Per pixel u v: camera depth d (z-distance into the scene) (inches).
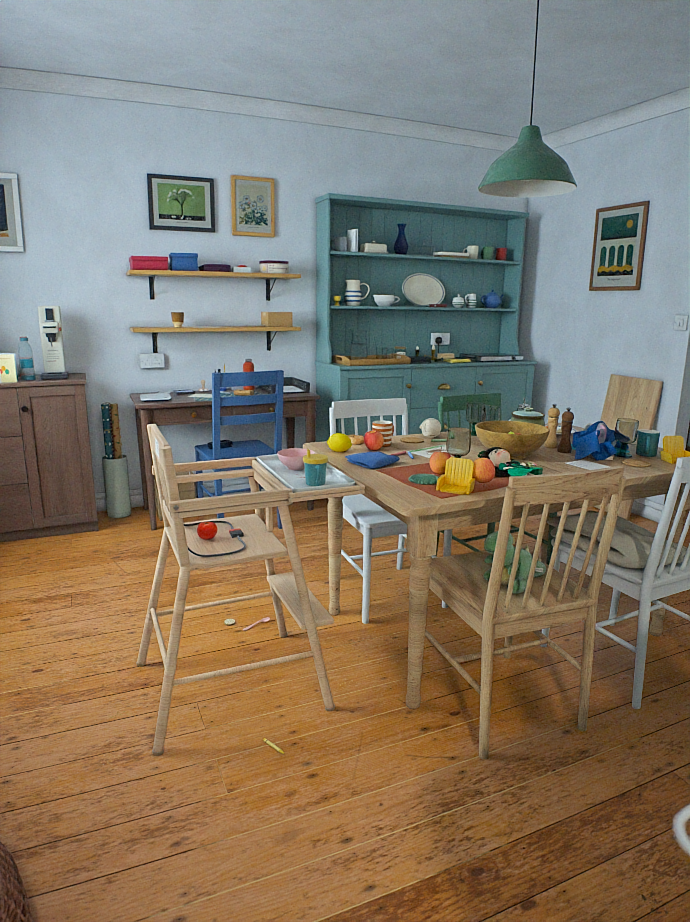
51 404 127.91
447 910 51.30
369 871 55.12
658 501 148.43
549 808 62.42
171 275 140.18
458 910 51.30
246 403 130.92
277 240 154.25
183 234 144.89
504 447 86.90
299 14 99.26
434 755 70.22
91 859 55.57
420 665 76.89
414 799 63.69
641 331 148.46
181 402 134.76
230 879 54.03
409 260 168.76
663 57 111.87
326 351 157.96
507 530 62.35
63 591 109.28
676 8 92.70
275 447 138.67
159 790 64.29
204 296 150.39
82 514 135.64
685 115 131.06
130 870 54.58
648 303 145.74
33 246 132.77
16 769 66.45
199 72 125.19
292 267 157.50
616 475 65.27
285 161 150.24
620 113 144.85
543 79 126.09
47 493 131.84
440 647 78.27
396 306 168.65
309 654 75.93
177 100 136.78
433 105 145.15
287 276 147.68
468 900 52.23
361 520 96.74
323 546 132.10
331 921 50.25
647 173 141.95
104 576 115.74
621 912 50.80
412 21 101.26
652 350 146.04
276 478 75.87
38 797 62.66
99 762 68.06
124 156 135.67
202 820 60.53
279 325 151.02
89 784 64.76
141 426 134.58
